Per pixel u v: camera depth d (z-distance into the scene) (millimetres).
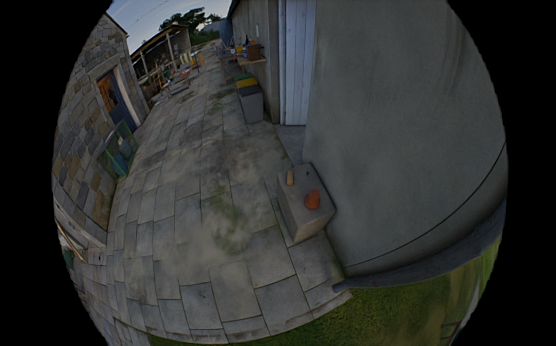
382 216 566
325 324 827
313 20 1048
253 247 1251
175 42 6971
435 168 265
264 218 1412
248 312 911
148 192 1557
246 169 1753
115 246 982
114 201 1410
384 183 524
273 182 1645
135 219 1298
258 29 1470
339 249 1083
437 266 195
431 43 118
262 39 1465
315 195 944
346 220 904
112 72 1124
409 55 222
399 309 733
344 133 718
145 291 809
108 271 691
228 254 1203
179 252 1163
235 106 2646
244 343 728
